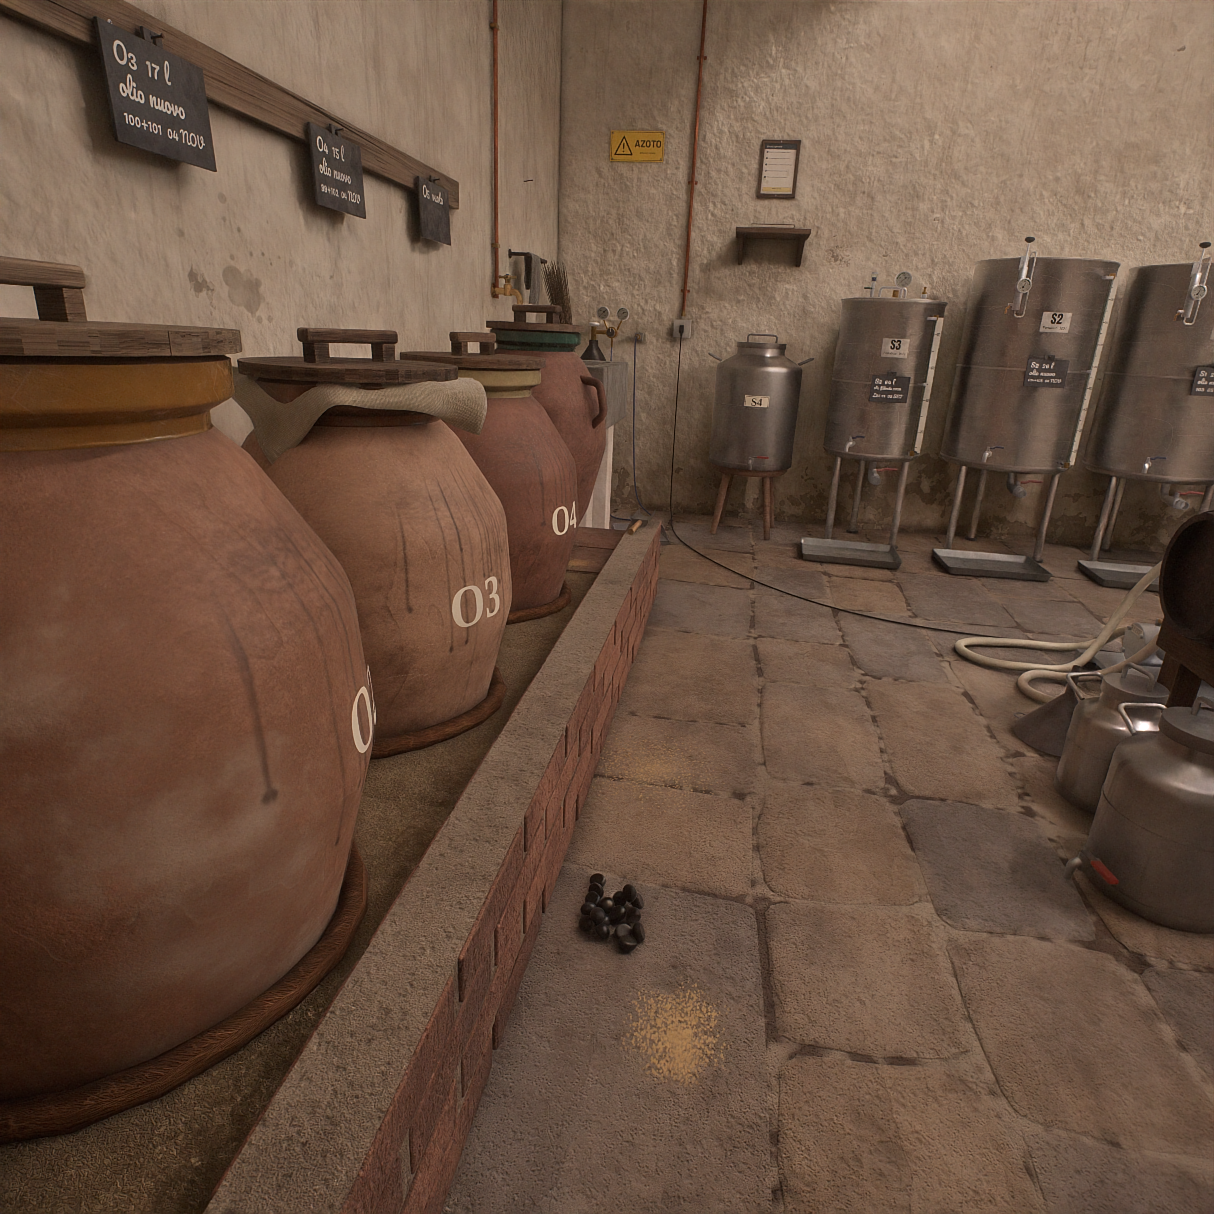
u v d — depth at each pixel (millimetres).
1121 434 3305
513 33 2909
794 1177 892
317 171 1633
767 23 3432
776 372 3420
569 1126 936
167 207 1290
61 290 712
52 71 1060
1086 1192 891
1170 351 3112
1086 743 1612
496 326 2237
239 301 1495
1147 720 1563
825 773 1729
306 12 1620
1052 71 3325
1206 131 3307
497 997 990
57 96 1071
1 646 540
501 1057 1019
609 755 1763
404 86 2085
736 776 1702
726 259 3767
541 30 3255
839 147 3540
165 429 665
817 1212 857
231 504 688
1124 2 3212
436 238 2271
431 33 2218
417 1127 724
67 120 1090
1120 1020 1124
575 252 3867
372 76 1912
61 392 570
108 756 569
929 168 3510
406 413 1196
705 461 4100
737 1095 985
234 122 1433
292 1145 619
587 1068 1010
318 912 821
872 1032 1084
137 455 635
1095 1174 911
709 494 4154
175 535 629
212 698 617
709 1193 871
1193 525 1757
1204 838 1248
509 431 1728
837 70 3447
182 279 1340
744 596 2892
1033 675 2236
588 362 3200
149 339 601
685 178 3681
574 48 3582
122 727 572
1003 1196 881
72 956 595
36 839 556
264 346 1587
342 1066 686
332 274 1818
